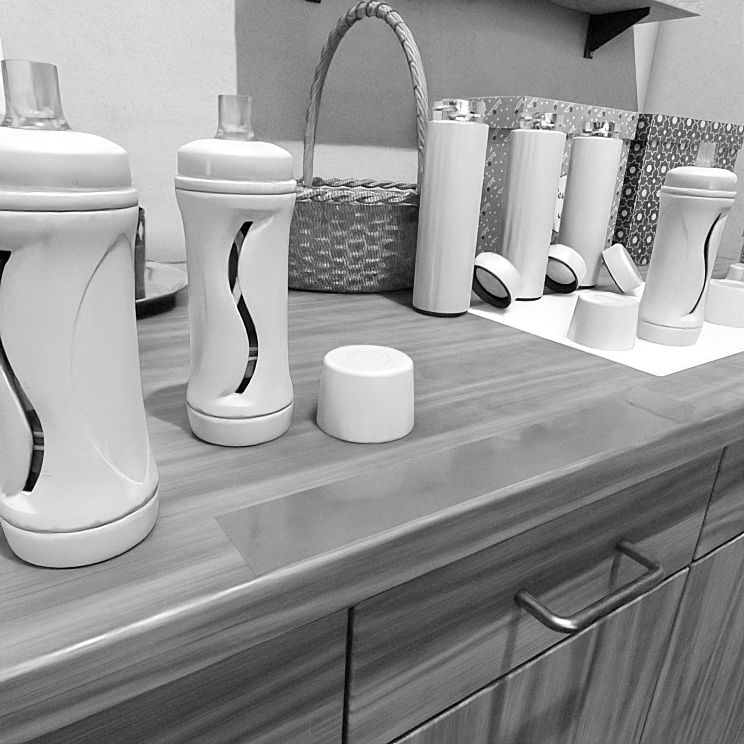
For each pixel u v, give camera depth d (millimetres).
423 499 308
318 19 880
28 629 213
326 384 366
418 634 349
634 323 563
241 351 330
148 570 246
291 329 574
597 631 485
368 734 353
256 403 341
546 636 438
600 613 383
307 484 315
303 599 260
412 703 368
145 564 249
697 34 1231
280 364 349
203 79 819
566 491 352
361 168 997
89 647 210
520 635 416
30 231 196
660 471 413
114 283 223
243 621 245
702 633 633
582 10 1141
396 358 377
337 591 270
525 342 577
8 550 252
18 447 227
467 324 626
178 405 398
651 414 429
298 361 491
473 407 422
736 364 550
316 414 385
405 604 333
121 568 246
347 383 354
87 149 201
